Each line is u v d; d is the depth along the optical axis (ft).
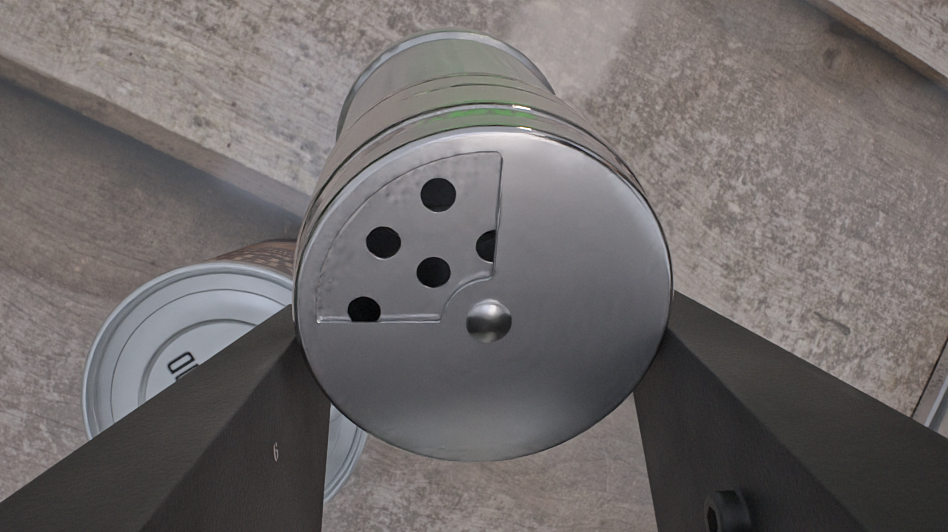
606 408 0.317
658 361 0.321
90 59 0.880
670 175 0.989
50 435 0.918
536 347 0.297
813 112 1.007
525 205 0.270
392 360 0.294
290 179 0.926
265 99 0.913
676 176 0.990
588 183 0.269
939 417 1.039
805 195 1.018
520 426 0.316
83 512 0.170
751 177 1.004
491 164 0.265
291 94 0.916
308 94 0.919
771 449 0.194
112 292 0.911
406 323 0.287
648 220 0.278
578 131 0.282
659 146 0.983
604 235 0.278
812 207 1.021
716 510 0.217
